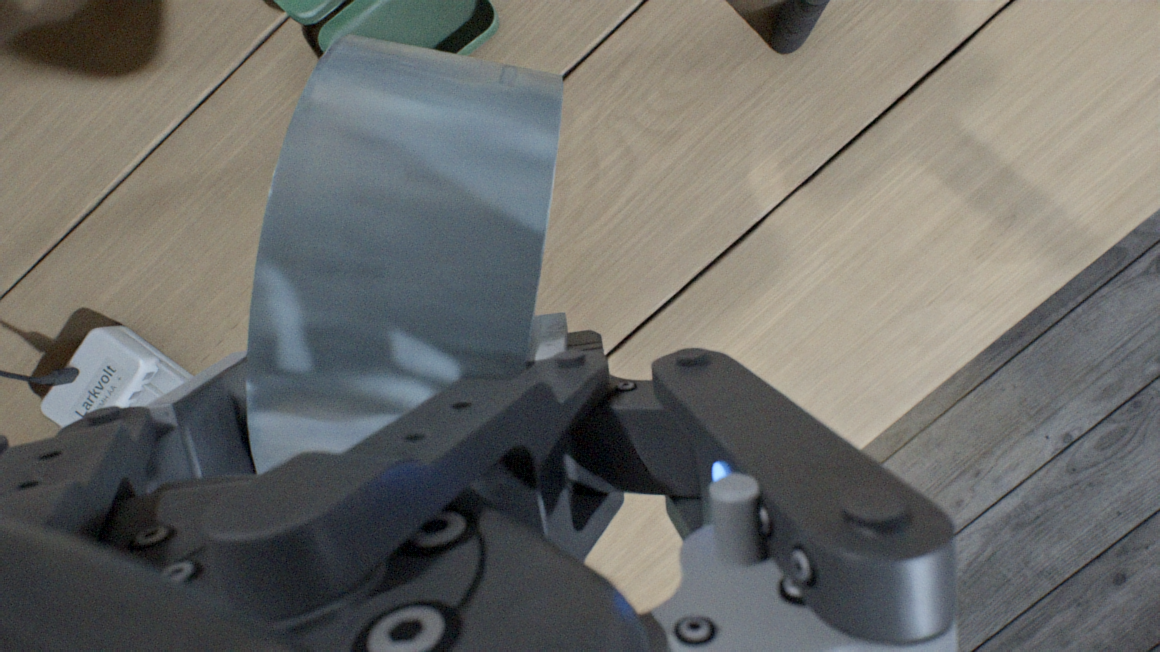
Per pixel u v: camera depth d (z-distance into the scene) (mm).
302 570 56
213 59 505
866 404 481
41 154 519
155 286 518
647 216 486
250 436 132
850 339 479
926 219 472
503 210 127
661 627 61
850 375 481
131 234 517
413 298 124
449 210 126
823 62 472
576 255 492
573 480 111
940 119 468
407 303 124
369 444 76
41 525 61
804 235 478
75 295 523
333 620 57
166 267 516
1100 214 463
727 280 484
